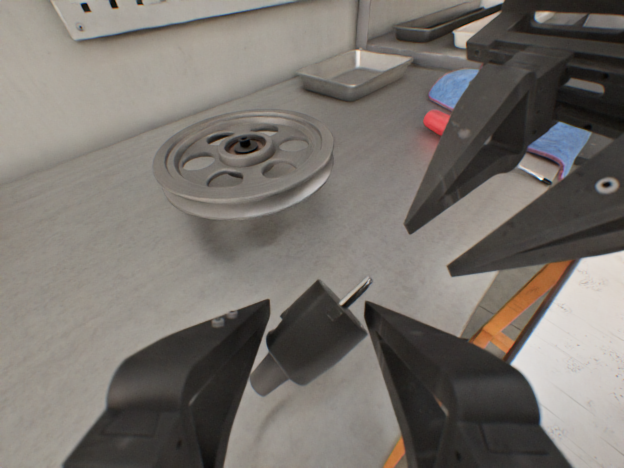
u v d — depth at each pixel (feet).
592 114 0.379
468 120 0.373
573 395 0.763
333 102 1.829
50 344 0.728
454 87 1.640
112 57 1.408
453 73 1.699
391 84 2.015
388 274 0.825
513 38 0.411
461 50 2.207
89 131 1.489
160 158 0.921
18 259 0.958
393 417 0.571
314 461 0.528
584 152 5.559
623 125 0.353
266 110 1.167
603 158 0.261
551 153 1.203
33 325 0.771
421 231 0.944
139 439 0.191
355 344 0.390
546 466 0.173
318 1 2.118
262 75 2.082
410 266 0.841
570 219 0.267
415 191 1.102
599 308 0.937
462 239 0.907
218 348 0.271
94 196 1.205
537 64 0.359
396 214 1.012
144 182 1.263
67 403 0.624
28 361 0.698
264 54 2.009
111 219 1.085
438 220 0.977
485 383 0.207
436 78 2.052
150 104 1.637
